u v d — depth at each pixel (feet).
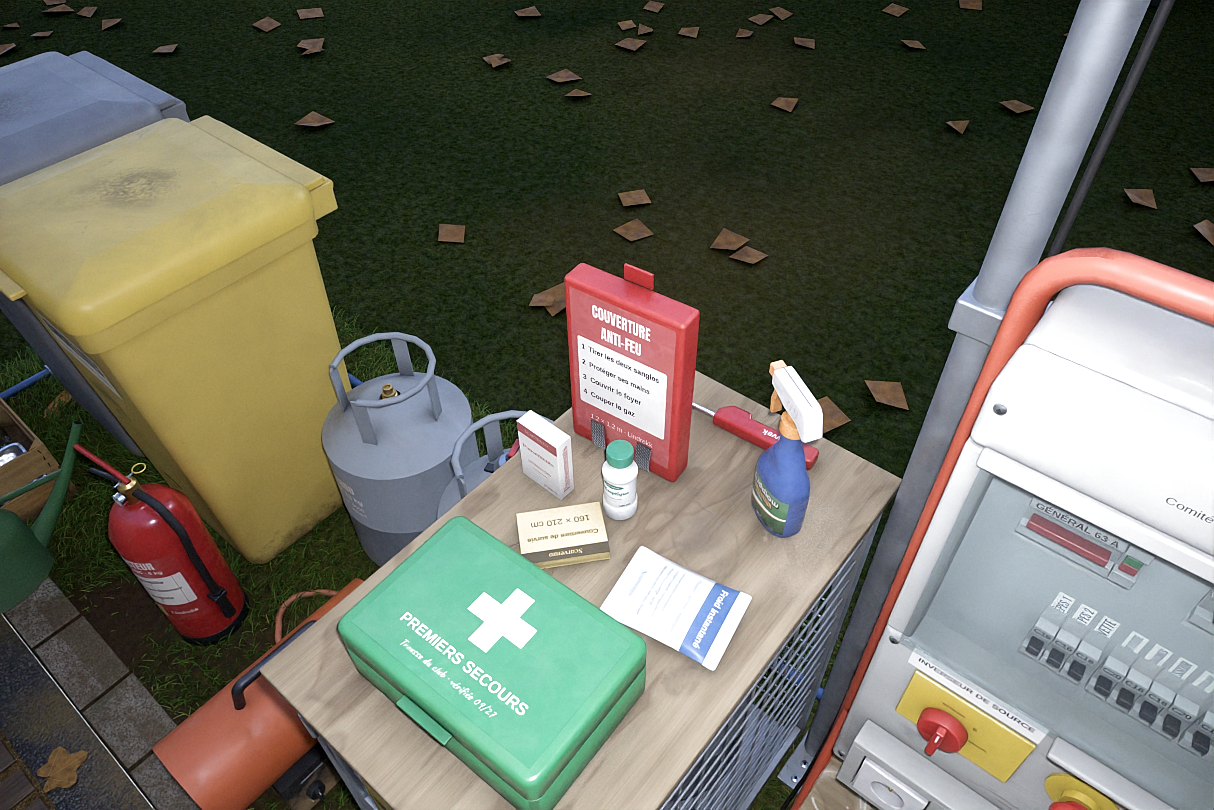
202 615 5.864
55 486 6.460
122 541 5.248
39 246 4.622
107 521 6.907
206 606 5.835
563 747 2.593
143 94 6.057
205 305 4.929
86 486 7.174
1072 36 2.217
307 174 5.241
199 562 5.512
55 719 5.741
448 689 2.726
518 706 2.682
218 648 6.092
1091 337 2.049
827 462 3.796
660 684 3.073
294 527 6.545
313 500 6.564
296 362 5.711
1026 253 2.622
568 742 2.604
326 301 5.679
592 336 3.414
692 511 3.618
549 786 2.618
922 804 2.975
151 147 5.340
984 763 2.787
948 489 2.226
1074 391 1.921
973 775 2.890
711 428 3.954
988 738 2.697
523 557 3.083
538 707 2.678
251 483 5.943
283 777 5.121
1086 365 2.003
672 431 3.488
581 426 3.867
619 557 3.460
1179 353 2.004
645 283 3.217
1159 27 1.911
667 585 3.275
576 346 3.518
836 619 4.496
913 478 3.466
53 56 6.406
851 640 4.415
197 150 5.319
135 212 4.815
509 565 3.053
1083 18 2.168
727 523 3.570
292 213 5.029
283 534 6.484
